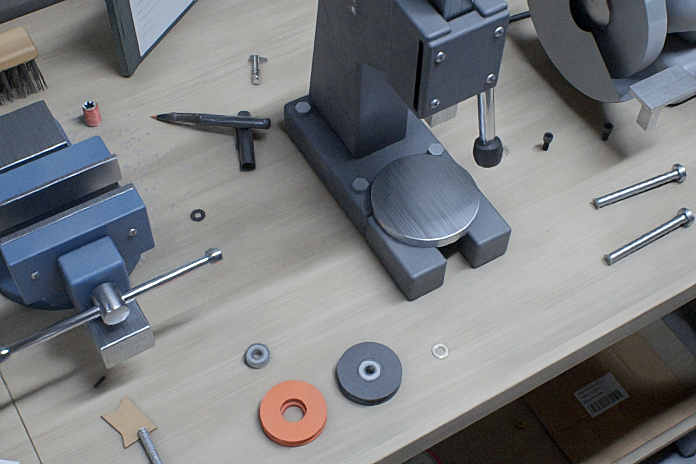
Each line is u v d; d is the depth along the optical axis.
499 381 0.914
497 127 1.081
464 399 0.904
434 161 0.987
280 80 1.115
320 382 0.911
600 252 0.993
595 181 1.042
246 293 0.962
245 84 1.111
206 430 0.884
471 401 0.903
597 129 1.081
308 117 1.033
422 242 0.939
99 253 0.826
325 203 1.022
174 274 0.838
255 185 1.034
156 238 0.996
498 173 1.046
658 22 0.951
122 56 1.085
